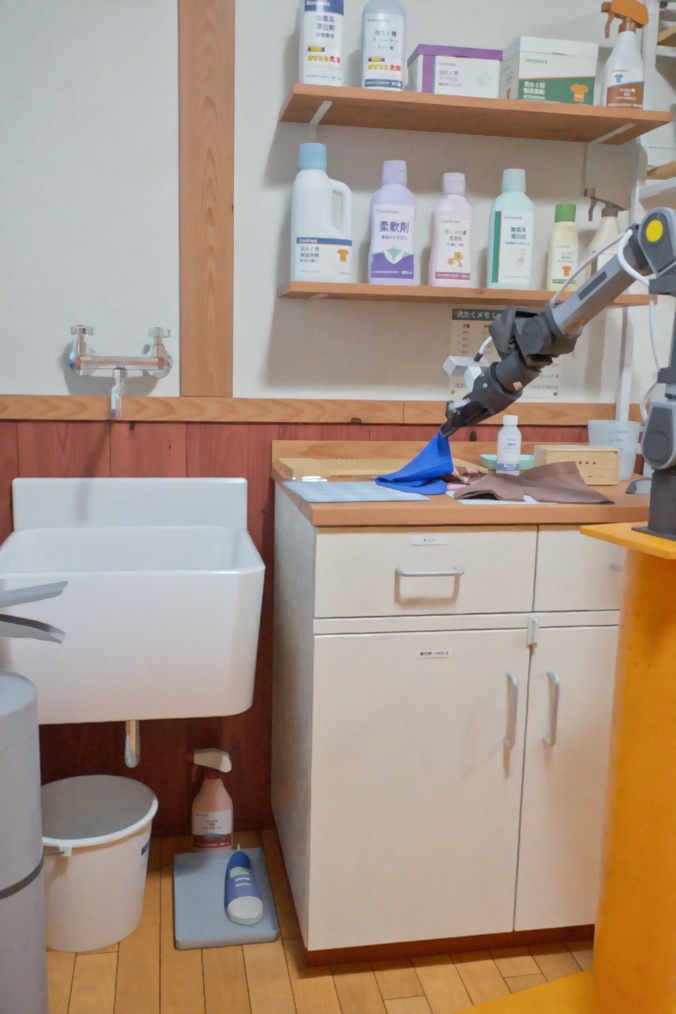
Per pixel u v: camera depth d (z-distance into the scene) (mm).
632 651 1297
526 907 1672
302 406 1999
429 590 1536
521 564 1558
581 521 1553
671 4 2015
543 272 2064
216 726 2096
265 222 1938
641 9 1862
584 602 1591
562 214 1891
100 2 1812
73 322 1903
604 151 2042
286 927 1797
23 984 1360
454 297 1818
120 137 1860
